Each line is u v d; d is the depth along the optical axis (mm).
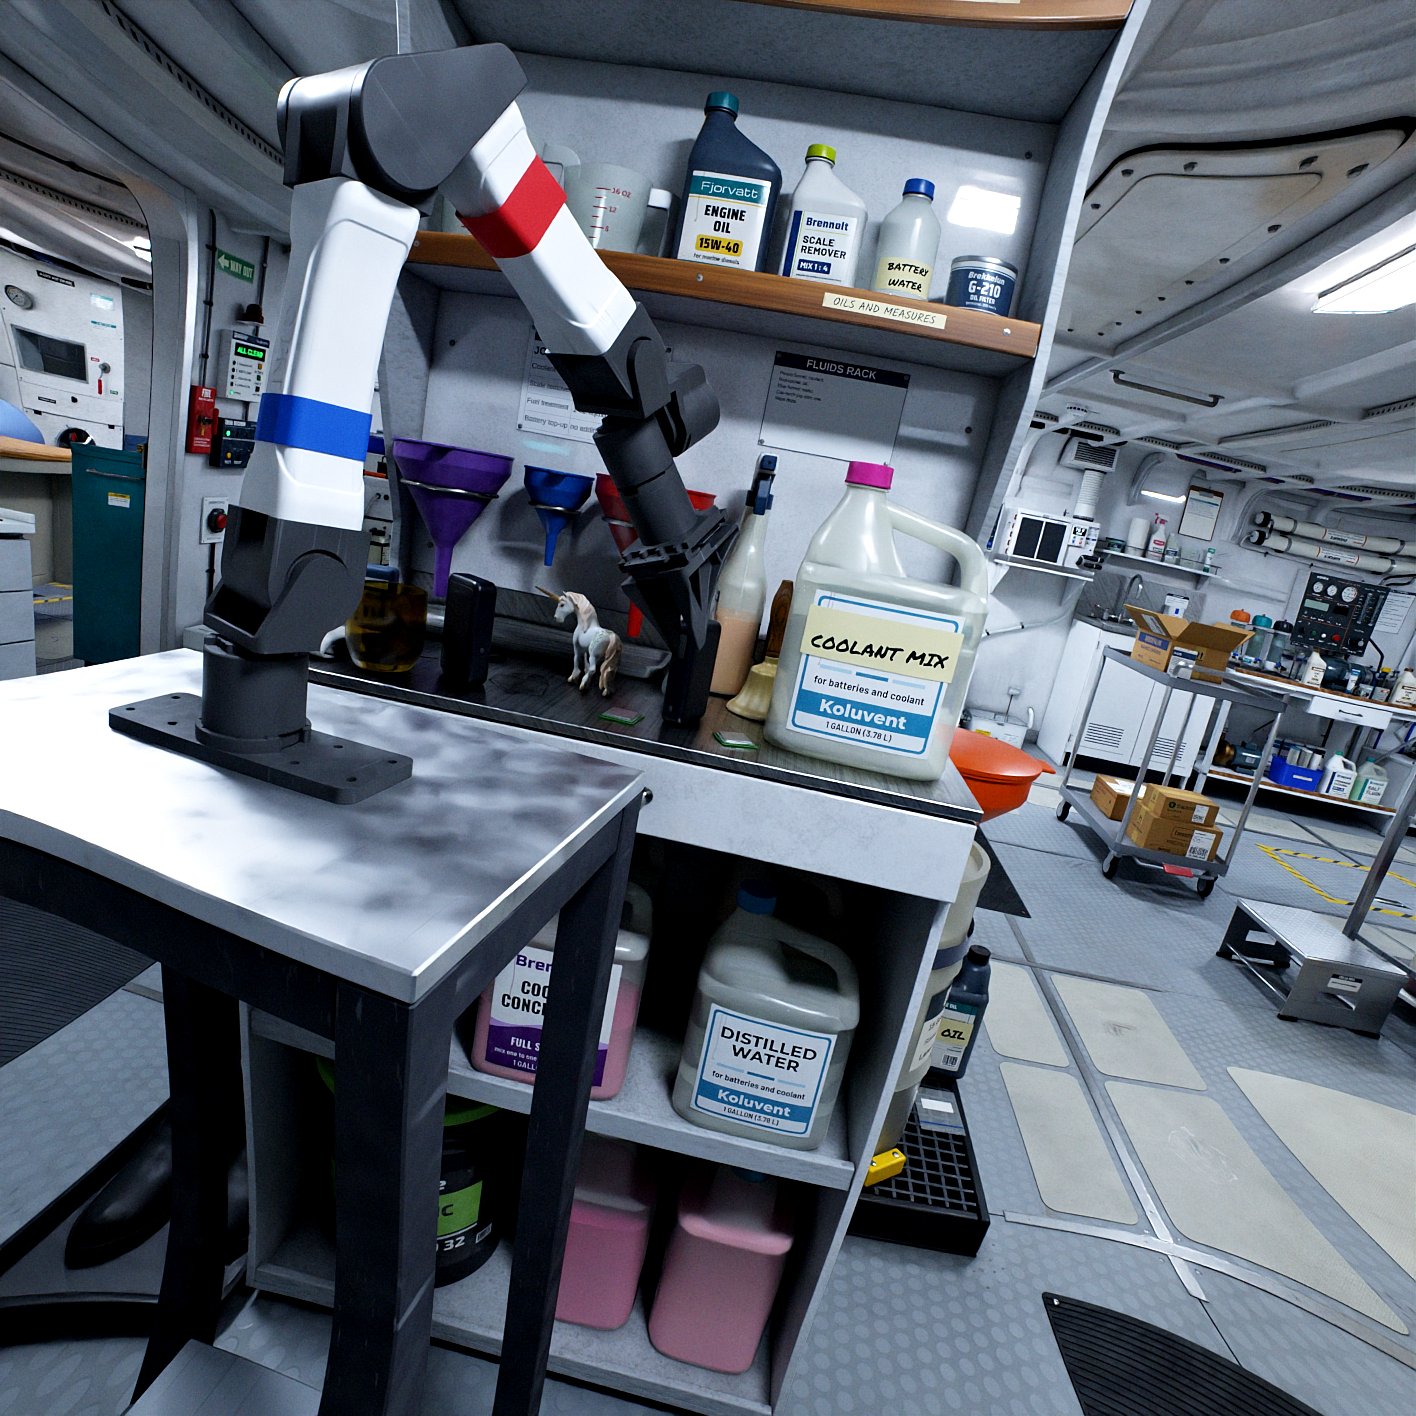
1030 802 4135
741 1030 899
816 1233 1015
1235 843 3152
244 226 2928
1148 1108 1856
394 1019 334
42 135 2753
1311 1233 1580
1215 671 2949
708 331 1020
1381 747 5180
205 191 2688
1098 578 5175
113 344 5113
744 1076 912
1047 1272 1358
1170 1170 1654
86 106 2352
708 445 1054
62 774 424
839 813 767
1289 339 2187
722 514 749
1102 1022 2213
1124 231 1676
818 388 1019
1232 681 3437
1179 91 1220
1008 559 4898
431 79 421
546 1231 687
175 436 2912
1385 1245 1619
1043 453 5001
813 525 1061
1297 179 1413
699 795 781
